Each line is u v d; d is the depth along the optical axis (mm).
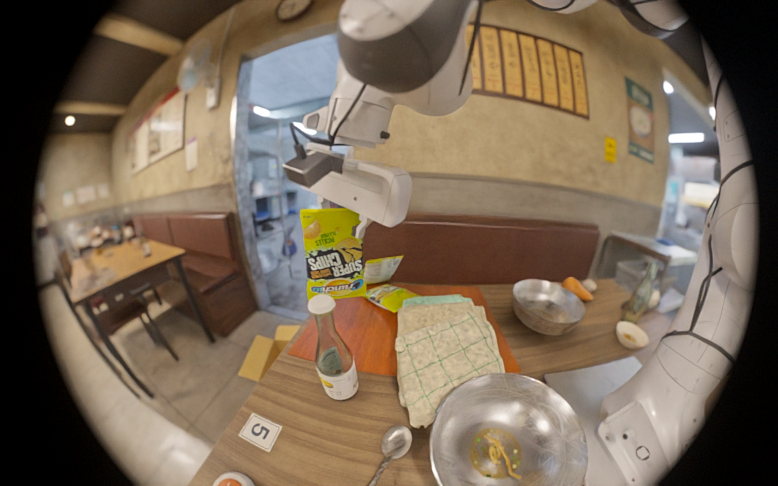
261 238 1453
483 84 753
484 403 206
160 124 979
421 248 931
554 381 220
